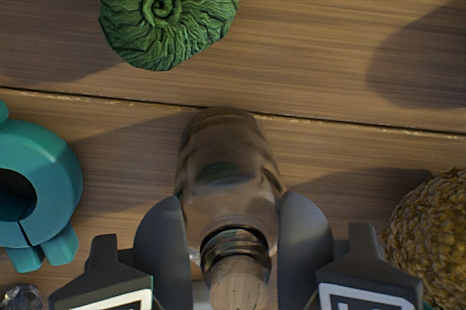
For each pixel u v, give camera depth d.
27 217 0.198
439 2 0.189
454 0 0.189
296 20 0.190
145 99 0.201
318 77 0.200
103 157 0.210
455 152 0.217
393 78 0.201
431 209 0.184
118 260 0.119
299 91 0.202
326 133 0.210
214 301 0.117
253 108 0.204
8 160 0.187
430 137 0.213
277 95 0.202
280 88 0.201
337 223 0.230
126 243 0.229
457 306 0.177
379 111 0.207
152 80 0.197
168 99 0.201
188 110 0.204
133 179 0.215
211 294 0.117
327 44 0.194
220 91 0.200
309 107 0.205
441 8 0.190
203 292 0.230
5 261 0.231
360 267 0.092
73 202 0.198
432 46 0.196
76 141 0.207
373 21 0.191
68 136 0.206
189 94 0.200
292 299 0.108
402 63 0.199
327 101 0.204
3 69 0.193
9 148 0.185
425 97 0.205
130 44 0.154
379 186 0.222
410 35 0.194
